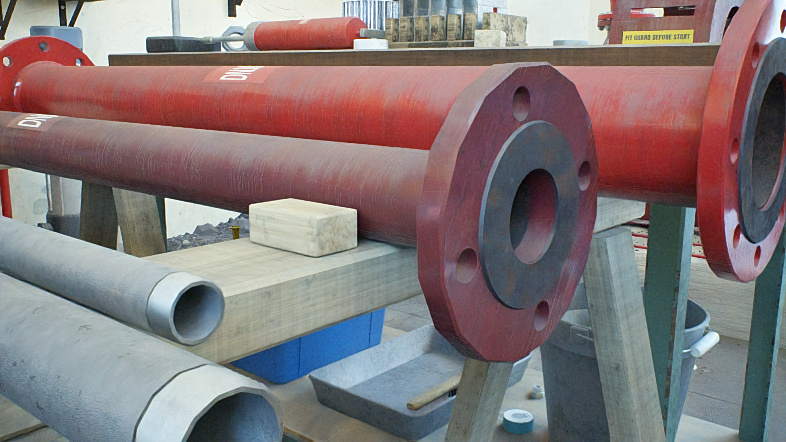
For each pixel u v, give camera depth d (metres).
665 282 0.826
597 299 0.675
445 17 1.088
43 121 0.717
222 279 0.370
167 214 3.634
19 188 3.074
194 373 0.173
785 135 0.602
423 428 1.266
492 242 0.365
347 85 0.779
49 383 0.191
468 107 0.346
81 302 0.318
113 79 1.083
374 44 1.078
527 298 0.400
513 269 0.385
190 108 0.946
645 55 0.776
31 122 0.729
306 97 0.810
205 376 0.170
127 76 1.065
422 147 0.714
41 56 1.298
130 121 1.051
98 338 0.194
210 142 0.542
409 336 1.637
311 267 0.400
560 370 1.167
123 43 3.339
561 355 1.156
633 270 0.699
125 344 0.189
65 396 0.185
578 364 1.133
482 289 0.368
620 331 0.666
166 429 0.160
